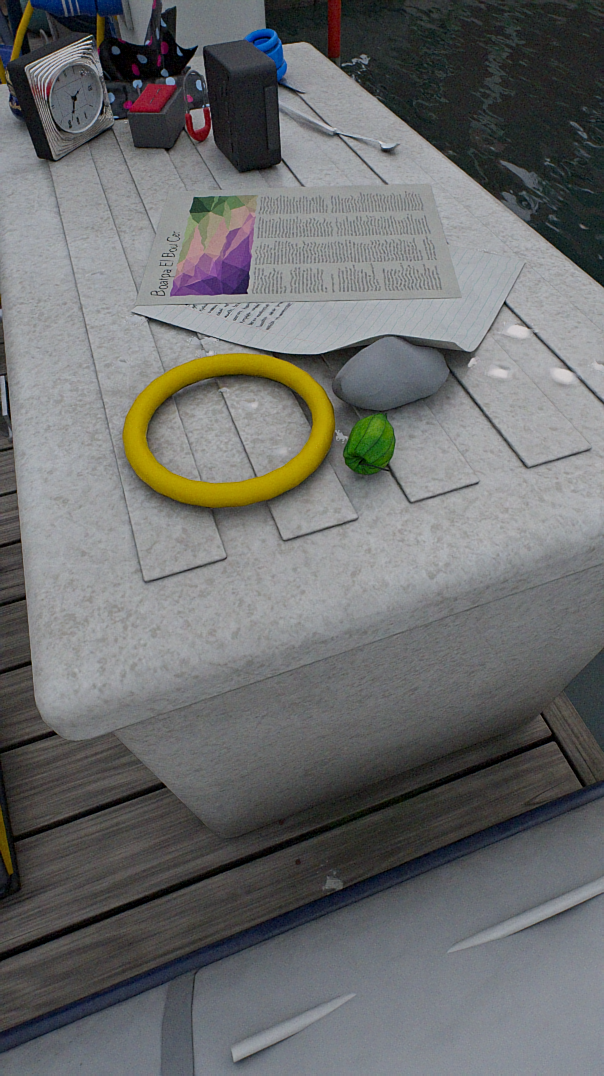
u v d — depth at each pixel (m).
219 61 0.607
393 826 0.779
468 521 0.371
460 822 0.780
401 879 0.585
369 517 0.374
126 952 0.705
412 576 0.349
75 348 0.486
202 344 0.481
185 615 0.336
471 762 0.825
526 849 0.540
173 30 0.845
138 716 0.337
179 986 0.499
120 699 0.318
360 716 0.523
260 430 0.419
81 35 0.683
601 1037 0.394
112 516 0.380
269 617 0.334
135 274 0.552
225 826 0.679
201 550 0.359
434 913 0.489
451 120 3.321
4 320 0.522
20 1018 0.671
